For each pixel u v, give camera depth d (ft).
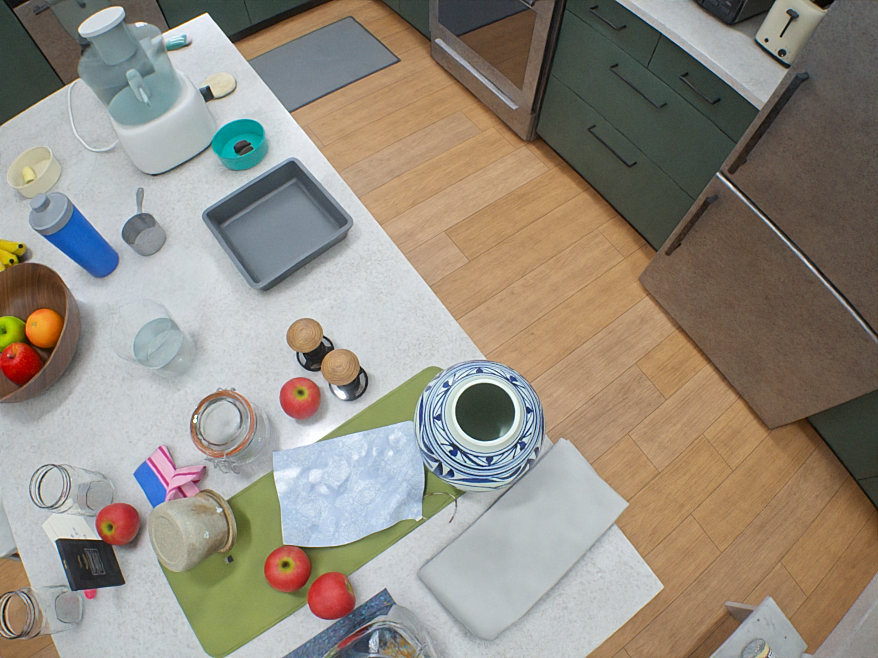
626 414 5.727
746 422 5.674
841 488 5.320
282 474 2.530
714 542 5.134
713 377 5.903
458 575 2.353
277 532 2.452
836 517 5.184
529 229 6.729
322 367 2.499
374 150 7.279
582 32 5.162
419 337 2.883
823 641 4.630
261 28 8.481
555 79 6.010
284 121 3.562
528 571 2.364
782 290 4.343
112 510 2.282
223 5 7.462
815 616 4.748
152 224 3.157
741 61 3.959
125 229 3.029
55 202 2.465
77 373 2.781
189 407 2.710
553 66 5.895
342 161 7.196
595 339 6.100
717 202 4.486
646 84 4.871
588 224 6.773
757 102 3.807
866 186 3.098
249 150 3.354
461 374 2.226
